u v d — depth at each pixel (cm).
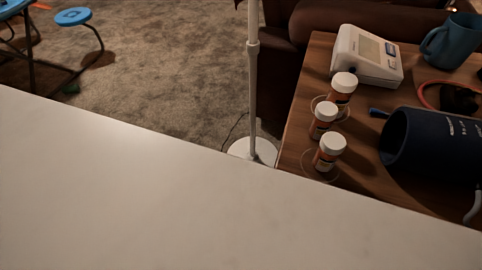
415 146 29.7
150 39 178.9
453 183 34.4
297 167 36.9
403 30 61.8
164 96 137.5
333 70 48.6
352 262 15.5
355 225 17.0
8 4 106.8
